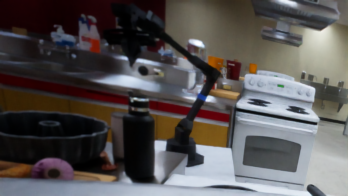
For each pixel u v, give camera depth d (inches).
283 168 103.84
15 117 29.21
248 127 95.40
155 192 8.52
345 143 236.82
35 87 77.54
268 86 110.23
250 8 282.34
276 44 297.79
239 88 106.66
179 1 273.17
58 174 20.59
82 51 96.12
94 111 81.64
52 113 31.67
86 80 77.56
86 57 96.94
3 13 209.22
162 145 53.95
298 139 99.09
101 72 94.55
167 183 29.21
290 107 107.35
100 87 79.99
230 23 285.37
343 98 310.76
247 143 98.61
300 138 99.04
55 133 28.16
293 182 105.34
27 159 25.10
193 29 283.63
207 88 46.93
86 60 97.28
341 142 237.36
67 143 26.09
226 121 87.13
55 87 78.10
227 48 293.84
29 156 25.05
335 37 301.84
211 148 58.22
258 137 98.24
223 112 85.98
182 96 82.39
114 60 98.26
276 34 191.28
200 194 8.75
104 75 90.07
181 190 8.82
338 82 320.45
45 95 78.58
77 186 8.34
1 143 24.27
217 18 282.36
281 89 111.11
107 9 268.95
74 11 266.57
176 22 279.60
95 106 81.16
